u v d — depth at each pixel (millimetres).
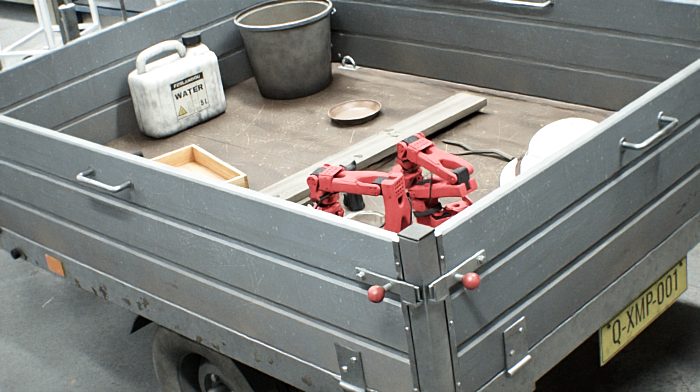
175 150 3197
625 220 2206
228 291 2223
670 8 2732
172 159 3043
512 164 2729
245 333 2240
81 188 2497
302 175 2795
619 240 2197
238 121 3328
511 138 2921
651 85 2865
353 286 1935
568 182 2029
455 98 3110
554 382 2888
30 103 3122
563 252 2064
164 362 2694
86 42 3210
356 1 3507
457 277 1829
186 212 2213
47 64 3135
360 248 1873
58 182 2563
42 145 2542
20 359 3384
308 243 1970
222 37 3552
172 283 2367
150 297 2462
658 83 2848
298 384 2179
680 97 2260
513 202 1923
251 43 3373
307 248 1978
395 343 1910
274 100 3443
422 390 1909
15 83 3076
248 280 2153
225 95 3553
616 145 2120
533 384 2159
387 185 2138
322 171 2234
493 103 3158
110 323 3506
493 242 1906
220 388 2631
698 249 3371
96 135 3298
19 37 6864
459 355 1905
